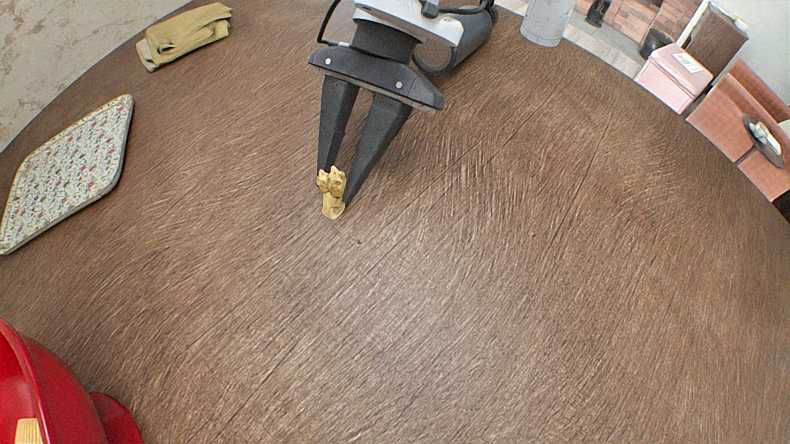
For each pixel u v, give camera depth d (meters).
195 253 0.331
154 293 0.305
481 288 0.319
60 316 0.278
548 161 0.399
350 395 0.268
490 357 0.286
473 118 0.431
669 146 0.429
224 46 0.537
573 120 0.440
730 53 1.377
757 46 1.327
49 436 0.097
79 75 0.550
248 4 0.632
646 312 0.300
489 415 0.259
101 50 0.565
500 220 0.356
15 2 0.295
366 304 0.310
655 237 0.347
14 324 0.260
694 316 0.293
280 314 0.303
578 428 0.247
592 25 2.313
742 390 0.236
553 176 0.387
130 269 0.317
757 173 1.174
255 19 0.587
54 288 0.295
